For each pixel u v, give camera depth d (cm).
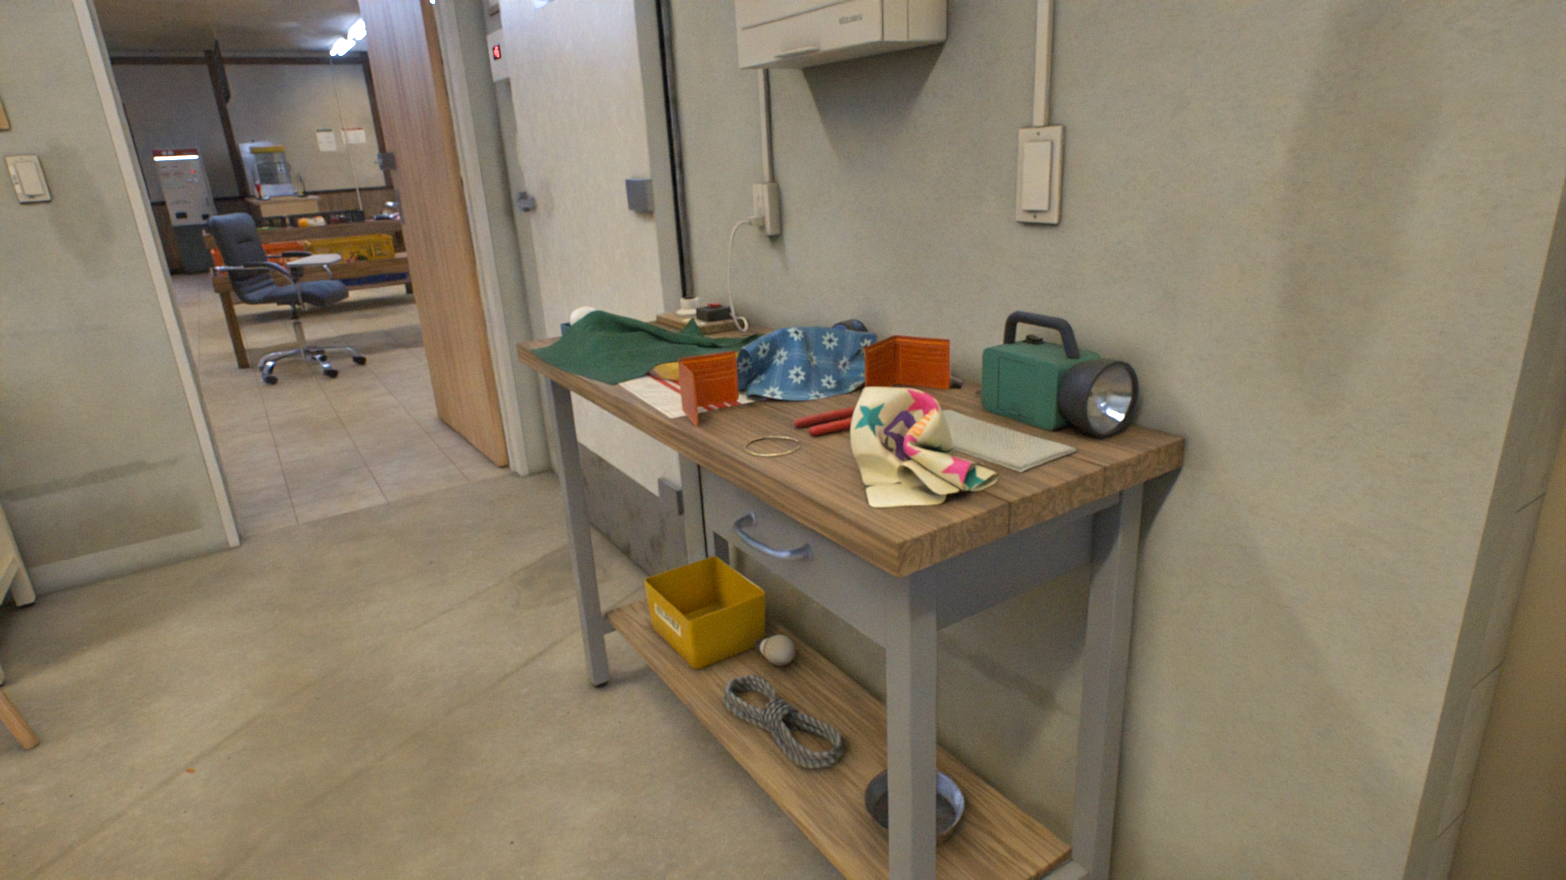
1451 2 72.7
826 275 156.8
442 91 301.3
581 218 232.6
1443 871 101.2
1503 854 98.4
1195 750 111.4
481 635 224.8
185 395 268.9
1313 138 83.9
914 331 139.8
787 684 165.6
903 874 99.7
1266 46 85.7
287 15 875.9
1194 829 114.4
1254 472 96.5
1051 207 110.7
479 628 228.2
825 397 126.5
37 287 243.5
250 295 494.4
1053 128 107.8
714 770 171.2
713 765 172.6
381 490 329.7
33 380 247.9
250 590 256.3
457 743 183.5
